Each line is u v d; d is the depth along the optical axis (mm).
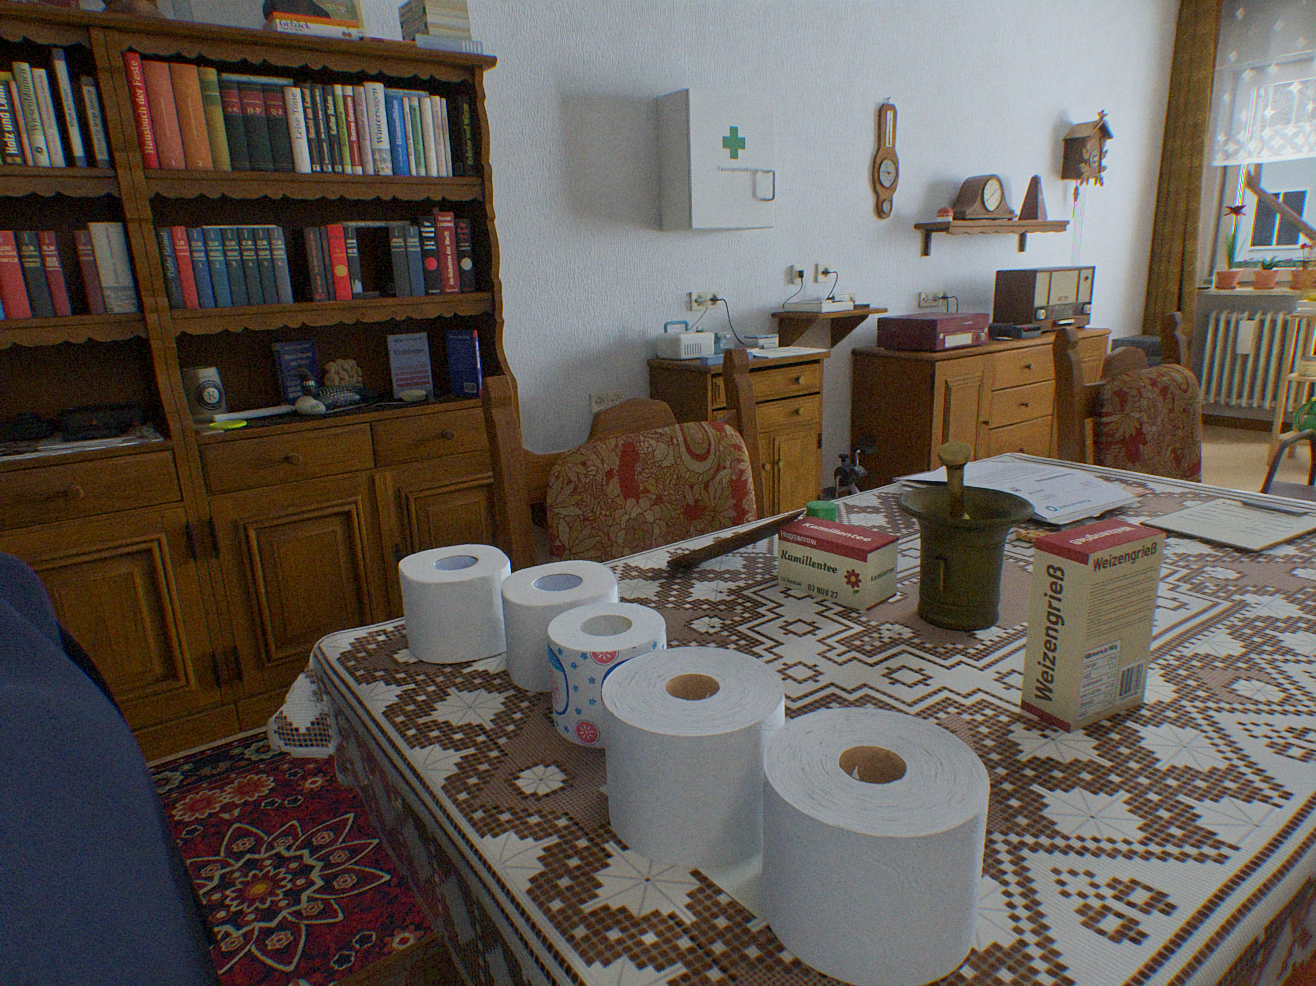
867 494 1411
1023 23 4102
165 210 2202
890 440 3754
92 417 2093
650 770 553
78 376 2163
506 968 564
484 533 2505
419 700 794
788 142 3391
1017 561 1097
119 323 1942
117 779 473
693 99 2870
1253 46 4845
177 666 2082
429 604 851
